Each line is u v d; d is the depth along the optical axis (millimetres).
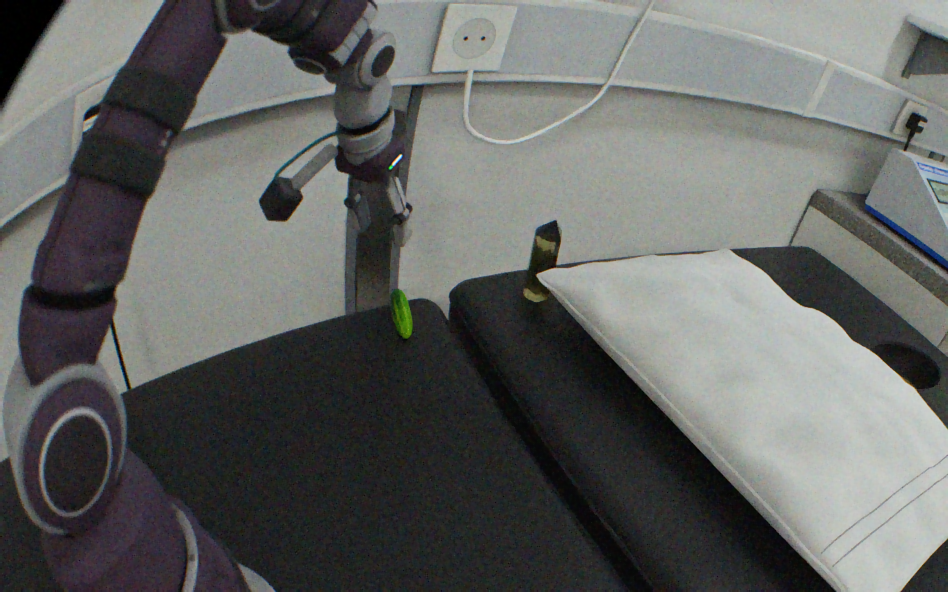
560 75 576
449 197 651
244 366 444
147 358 422
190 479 346
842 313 917
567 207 802
